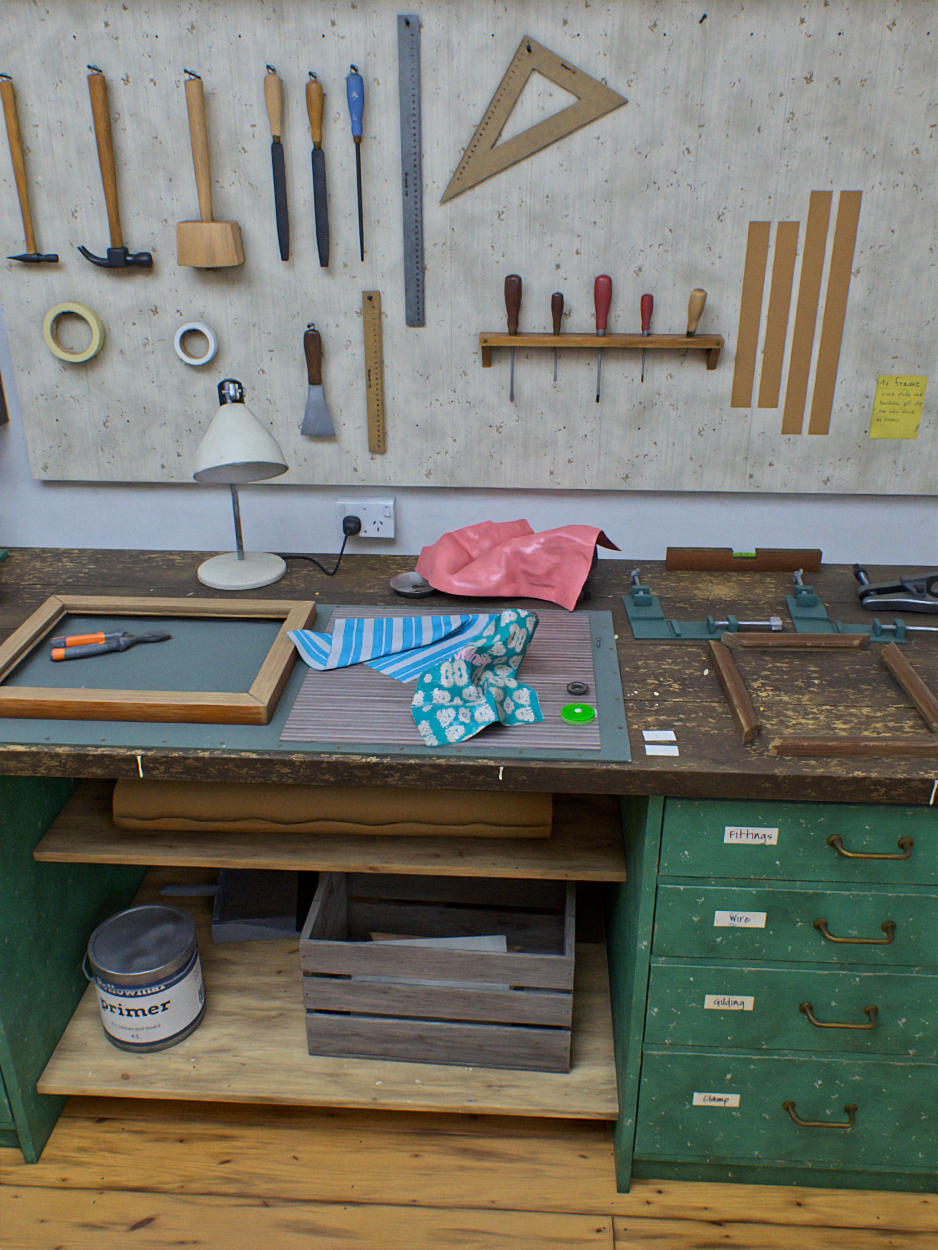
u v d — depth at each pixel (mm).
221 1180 1915
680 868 1587
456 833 1905
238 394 1774
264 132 1870
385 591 2033
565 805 2023
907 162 1834
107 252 1933
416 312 1979
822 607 1956
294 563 2159
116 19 1808
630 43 1781
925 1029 1692
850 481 2075
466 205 1902
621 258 1925
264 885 2426
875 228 1881
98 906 2197
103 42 1824
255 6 1789
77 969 2100
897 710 1625
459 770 1497
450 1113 2045
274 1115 2041
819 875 1578
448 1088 1925
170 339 2031
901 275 1911
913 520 2139
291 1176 1922
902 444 2039
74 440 2127
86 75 1847
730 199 1874
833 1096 1764
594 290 1920
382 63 1814
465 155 1859
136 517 2228
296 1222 1843
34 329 2038
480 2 1768
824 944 1632
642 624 1891
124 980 1920
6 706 1586
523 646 1679
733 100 1808
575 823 1972
